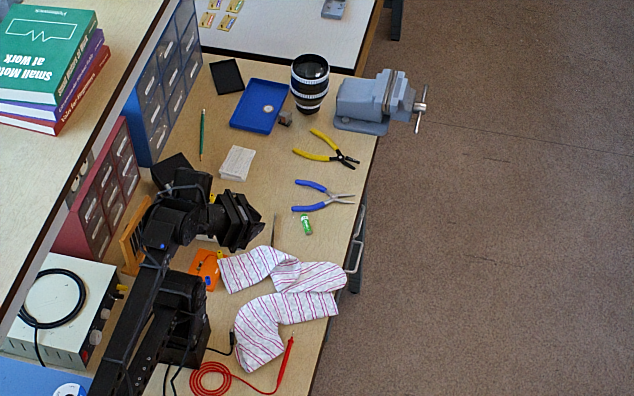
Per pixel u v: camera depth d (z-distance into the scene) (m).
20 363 1.543
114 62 1.623
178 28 2.049
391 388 2.652
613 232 2.996
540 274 2.895
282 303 1.782
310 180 1.987
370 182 3.146
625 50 3.561
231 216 1.590
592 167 3.176
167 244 1.455
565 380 2.656
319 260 1.853
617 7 3.730
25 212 1.409
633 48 3.568
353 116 2.074
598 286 2.862
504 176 3.156
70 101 1.528
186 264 1.851
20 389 1.511
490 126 3.306
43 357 1.686
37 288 1.717
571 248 2.958
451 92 3.419
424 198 3.099
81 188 1.723
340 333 2.771
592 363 2.690
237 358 1.709
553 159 3.202
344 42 2.269
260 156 2.033
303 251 1.868
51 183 1.446
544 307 2.817
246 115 2.111
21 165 1.471
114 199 1.872
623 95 3.401
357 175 1.994
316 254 1.863
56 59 1.508
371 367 2.696
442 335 2.761
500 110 3.357
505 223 3.026
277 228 1.906
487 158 3.209
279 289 1.793
